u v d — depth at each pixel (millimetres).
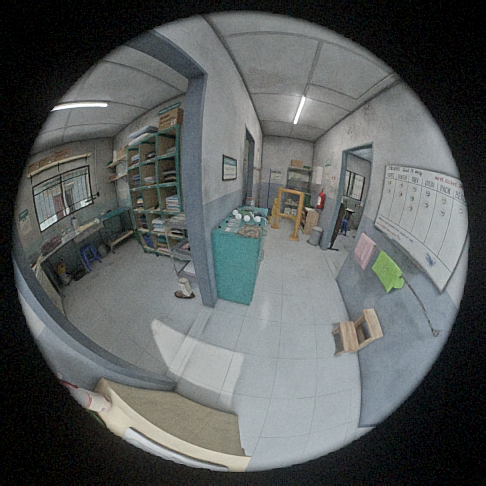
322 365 672
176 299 1358
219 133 798
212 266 1168
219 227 1081
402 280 437
